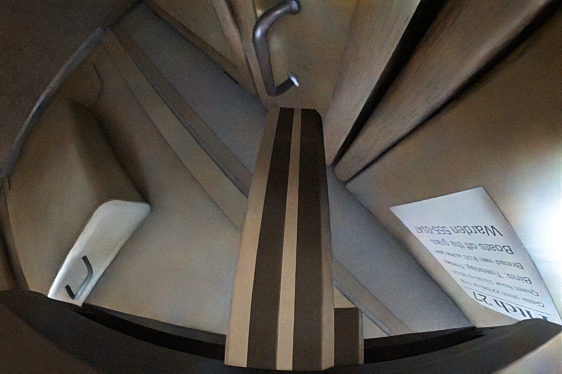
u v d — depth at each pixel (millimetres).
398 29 74
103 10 342
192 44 376
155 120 345
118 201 238
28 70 257
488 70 58
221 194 326
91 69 376
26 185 222
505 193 83
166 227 327
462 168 101
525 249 88
